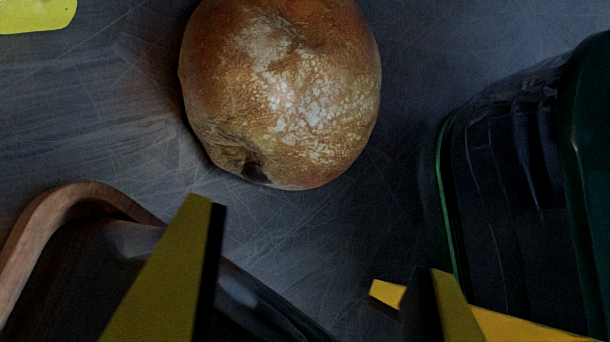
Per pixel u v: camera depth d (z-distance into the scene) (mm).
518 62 672
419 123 605
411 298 131
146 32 488
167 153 490
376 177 578
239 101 470
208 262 117
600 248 518
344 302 554
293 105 471
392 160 588
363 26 499
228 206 510
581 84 522
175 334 102
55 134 453
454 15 635
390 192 585
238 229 513
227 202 510
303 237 540
